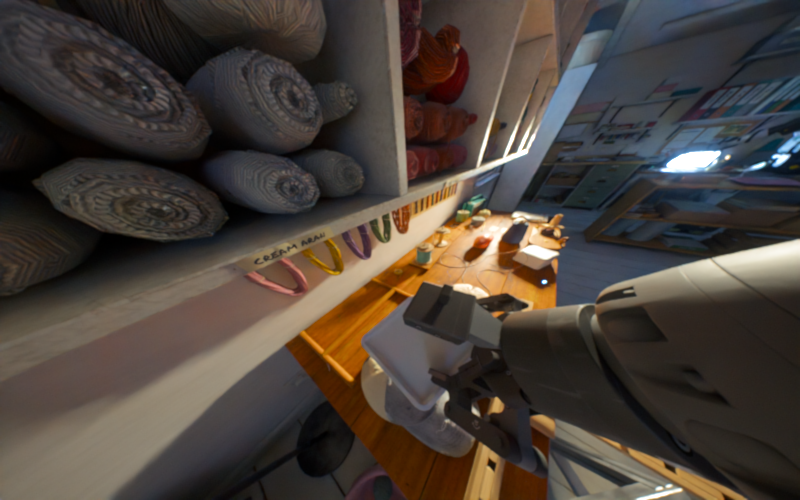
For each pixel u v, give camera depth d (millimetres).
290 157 177
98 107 68
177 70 121
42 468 241
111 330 76
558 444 540
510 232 809
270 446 704
